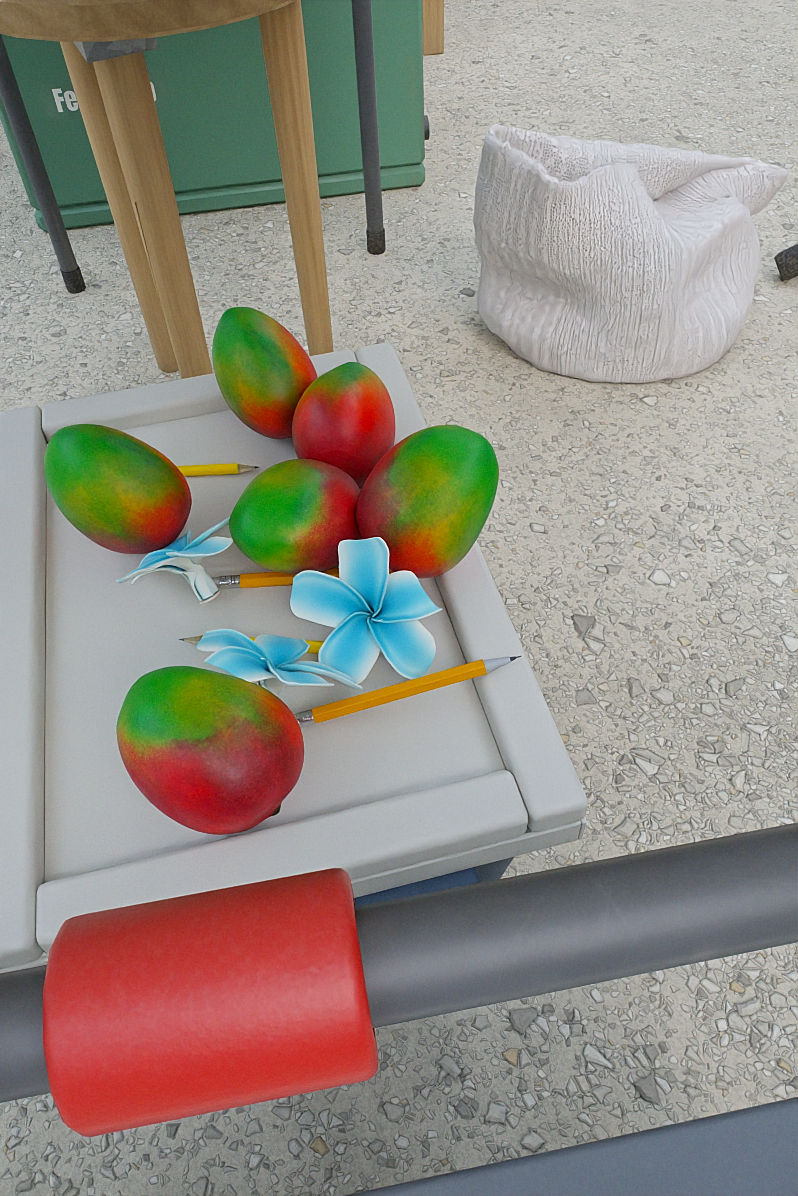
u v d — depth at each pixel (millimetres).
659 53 1642
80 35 614
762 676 756
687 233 934
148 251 770
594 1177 197
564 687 756
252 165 1272
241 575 538
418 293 1155
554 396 1008
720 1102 554
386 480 488
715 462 928
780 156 1362
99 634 523
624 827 673
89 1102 111
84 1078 110
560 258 924
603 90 1544
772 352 1046
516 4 1839
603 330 972
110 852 435
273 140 1251
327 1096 565
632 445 950
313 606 495
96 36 613
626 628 794
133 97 674
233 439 632
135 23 609
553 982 122
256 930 117
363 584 486
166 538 537
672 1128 204
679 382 1016
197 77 1176
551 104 1515
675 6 1798
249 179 1285
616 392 1009
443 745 467
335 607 492
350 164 1295
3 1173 544
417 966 120
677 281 968
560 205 884
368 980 119
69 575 554
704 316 984
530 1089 563
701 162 967
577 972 122
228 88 1192
